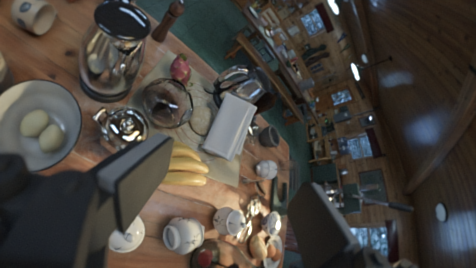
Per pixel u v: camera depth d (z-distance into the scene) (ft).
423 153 5.461
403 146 8.493
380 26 5.810
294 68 9.142
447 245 2.842
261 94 1.859
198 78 1.995
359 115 14.430
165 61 1.653
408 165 7.959
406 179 8.619
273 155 3.025
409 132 6.944
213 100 2.110
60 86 0.673
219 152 1.656
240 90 1.817
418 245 5.837
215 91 1.967
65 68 0.858
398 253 6.572
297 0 11.080
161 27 1.458
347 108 15.686
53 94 0.702
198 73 2.021
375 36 7.122
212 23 8.173
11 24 0.470
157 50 1.598
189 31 6.456
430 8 1.945
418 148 6.011
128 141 0.871
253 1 12.451
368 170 11.489
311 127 18.633
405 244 6.627
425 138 5.023
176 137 1.554
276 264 2.175
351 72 16.367
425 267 4.310
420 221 5.966
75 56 0.924
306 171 13.746
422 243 5.302
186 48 1.965
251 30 8.562
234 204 1.922
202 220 1.525
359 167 12.307
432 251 3.971
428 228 4.814
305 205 0.202
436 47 2.503
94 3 1.051
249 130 1.909
